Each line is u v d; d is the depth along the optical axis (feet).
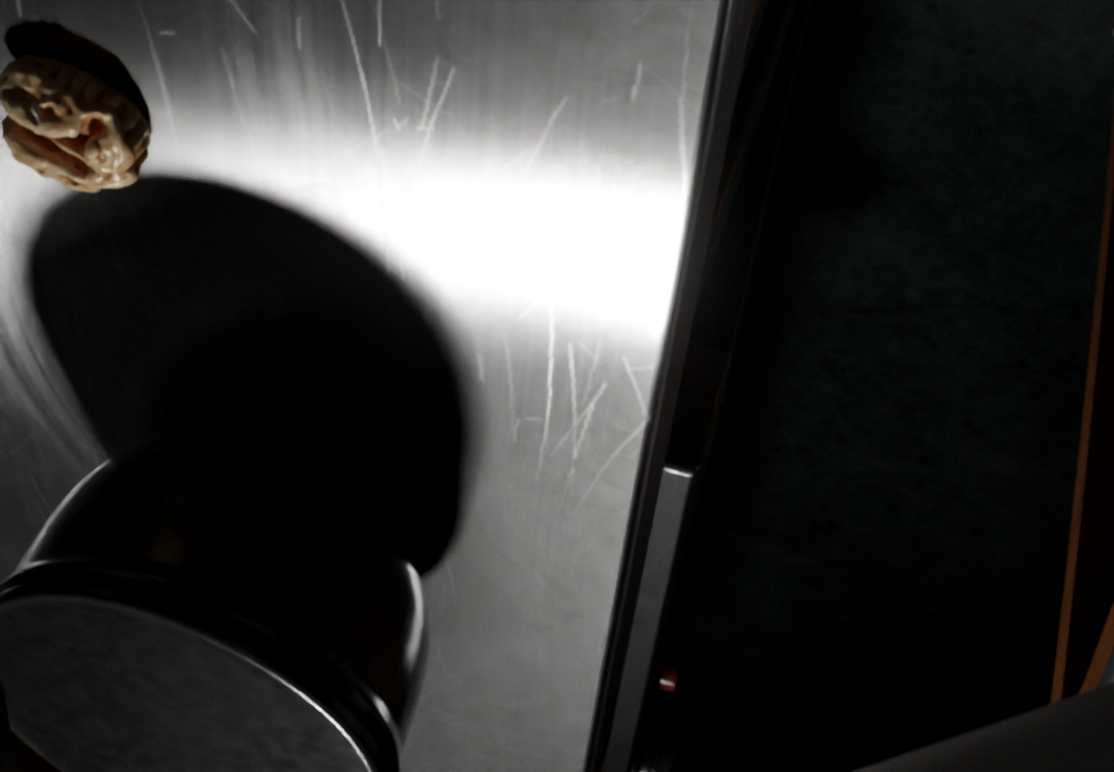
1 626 1.228
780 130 3.653
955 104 4.098
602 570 1.345
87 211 1.214
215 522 1.207
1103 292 2.442
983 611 5.446
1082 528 2.145
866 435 5.017
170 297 1.257
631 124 1.014
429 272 1.157
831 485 5.220
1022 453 4.884
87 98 1.097
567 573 1.361
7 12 1.095
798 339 4.816
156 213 1.194
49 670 1.256
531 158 1.057
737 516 5.457
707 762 6.586
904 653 5.725
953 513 5.152
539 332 1.168
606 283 1.116
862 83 4.133
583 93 1.008
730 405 5.093
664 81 0.985
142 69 1.097
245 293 1.228
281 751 1.239
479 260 1.135
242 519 1.214
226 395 1.323
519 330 1.172
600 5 0.959
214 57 1.072
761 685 6.103
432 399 1.253
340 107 1.072
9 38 1.111
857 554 5.422
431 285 1.165
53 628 1.206
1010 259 4.390
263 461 1.266
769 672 6.030
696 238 1.114
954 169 4.238
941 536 5.244
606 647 1.424
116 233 1.222
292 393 1.297
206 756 1.282
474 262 1.137
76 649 1.219
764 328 4.824
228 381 1.310
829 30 4.052
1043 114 4.045
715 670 6.117
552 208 1.082
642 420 1.203
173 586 1.161
